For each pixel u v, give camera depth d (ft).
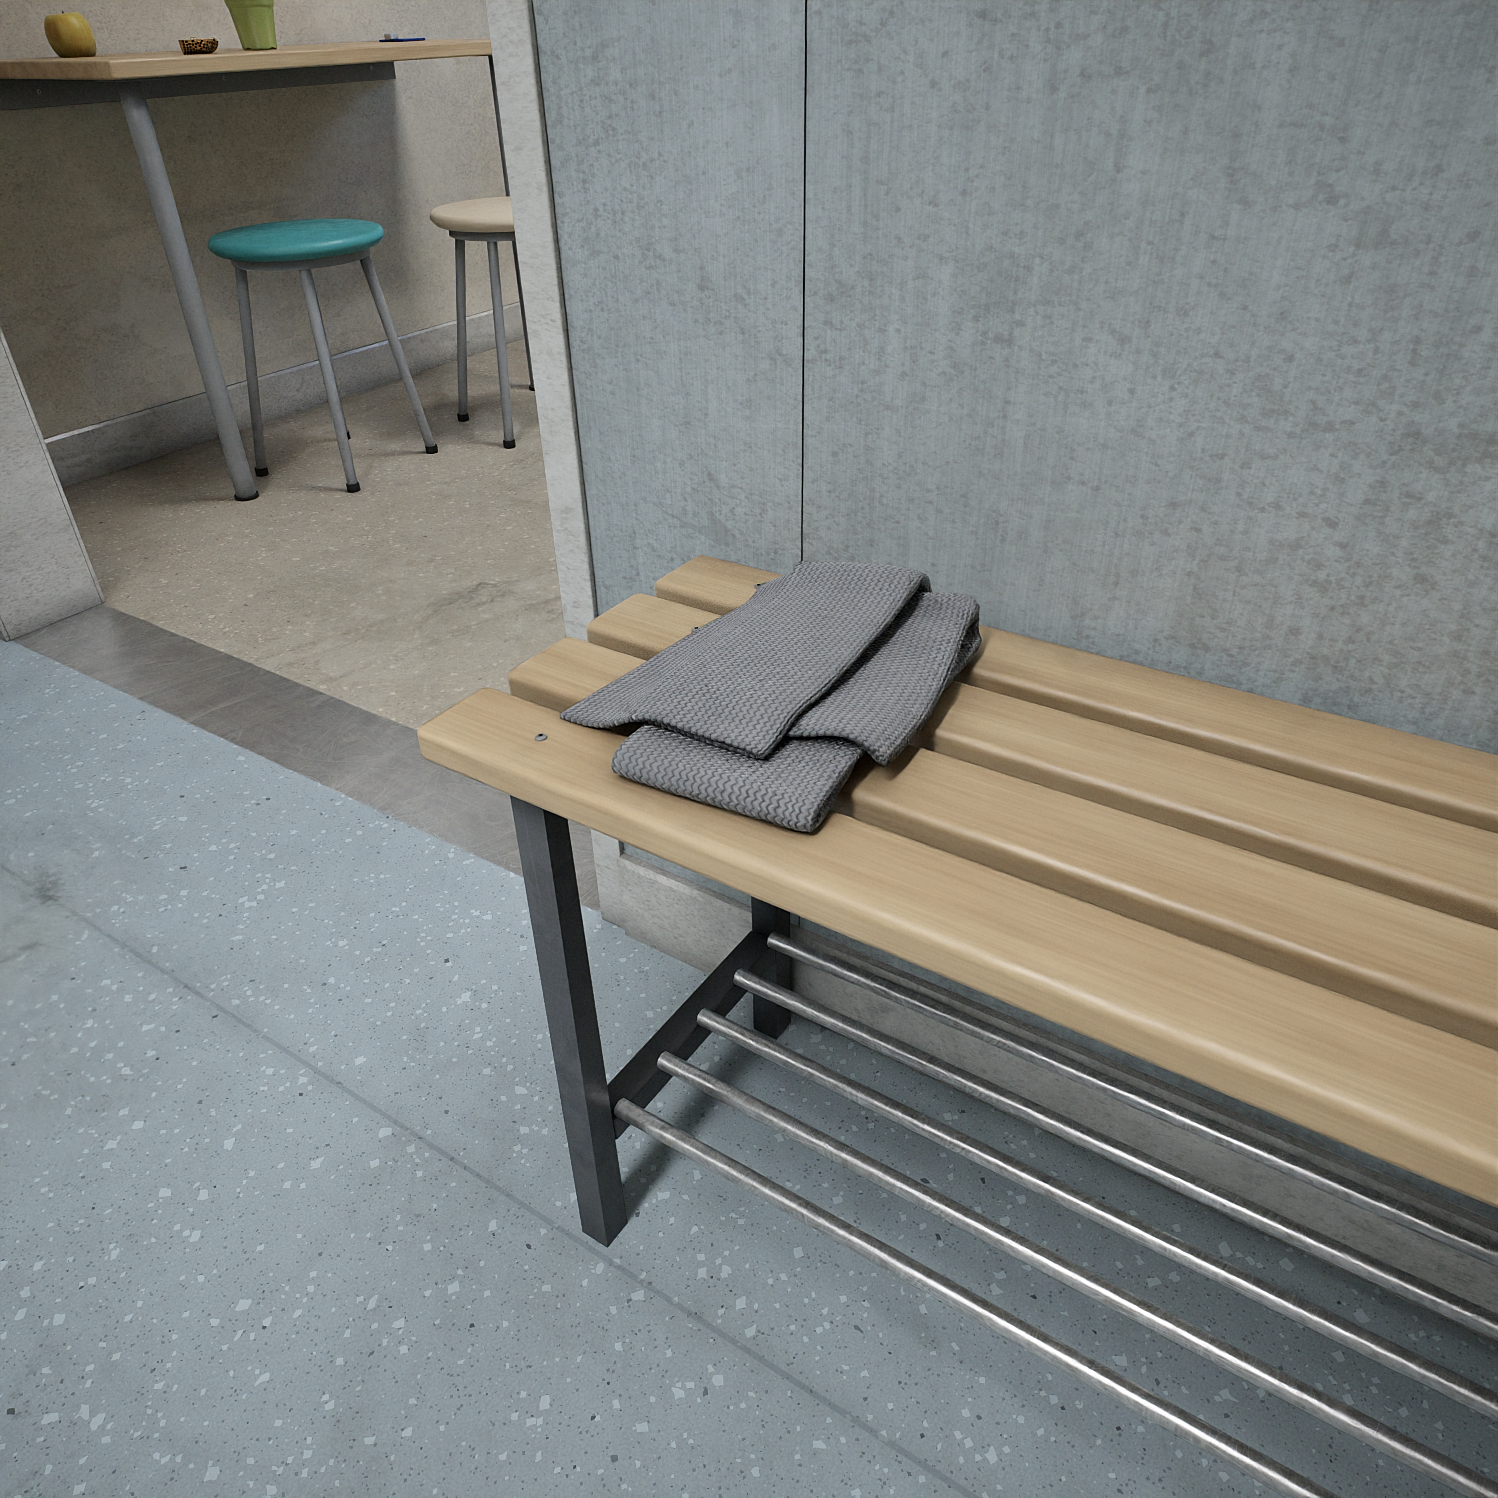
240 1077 3.268
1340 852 1.703
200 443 8.208
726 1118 3.103
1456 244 1.650
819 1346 2.569
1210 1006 1.448
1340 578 1.966
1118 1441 2.384
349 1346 2.598
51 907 3.922
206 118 7.600
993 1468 2.346
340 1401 2.495
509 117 2.439
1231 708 2.049
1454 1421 2.400
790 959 3.297
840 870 1.695
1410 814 1.773
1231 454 1.967
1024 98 1.877
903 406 2.274
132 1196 2.945
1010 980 1.527
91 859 4.142
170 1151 3.060
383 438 8.196
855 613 2.147
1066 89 1.836
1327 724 1.996
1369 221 1.695
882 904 1.628
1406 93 1.599
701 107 2.205
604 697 2.116
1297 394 1.864
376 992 3.539
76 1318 2.671
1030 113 1.883
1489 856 1.683
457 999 3.505
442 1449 2.406
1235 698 2.077
